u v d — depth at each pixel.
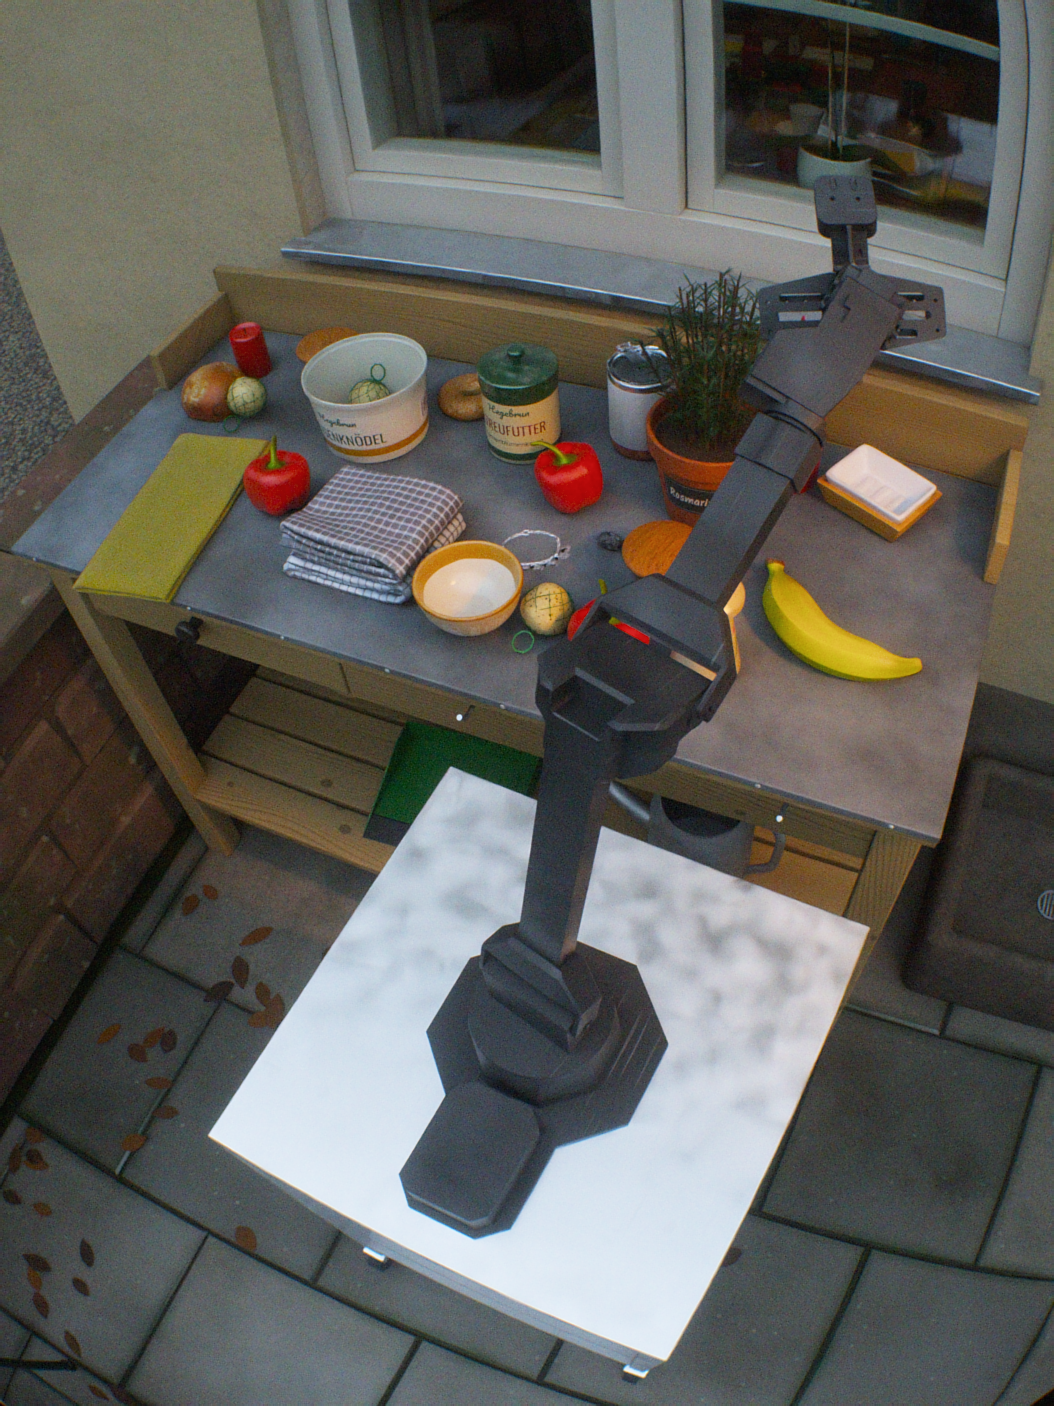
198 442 1.453
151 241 1.736
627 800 1.695
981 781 1.790
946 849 1.753
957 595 1.188
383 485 1.276
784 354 0.684
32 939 1.750
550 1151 0.892
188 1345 1.461
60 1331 1.457
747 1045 0.945
